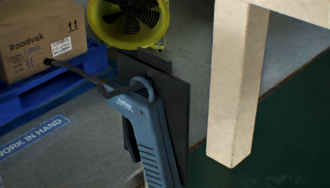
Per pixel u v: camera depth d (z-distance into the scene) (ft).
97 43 7.378
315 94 2.899
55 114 6.666
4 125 6.480
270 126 2.657
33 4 6.772
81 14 6.750
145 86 1.473
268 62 7.711
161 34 7.566
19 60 6.376
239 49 1.966
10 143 6.167
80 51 7.063
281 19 8.946
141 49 1.471
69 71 7.564
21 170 5.772
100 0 7.827
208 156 2.467
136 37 7.885
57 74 6.857
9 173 5.731
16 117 6.610
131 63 1.515
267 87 7.139
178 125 1.502
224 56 2.043
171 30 8.634
